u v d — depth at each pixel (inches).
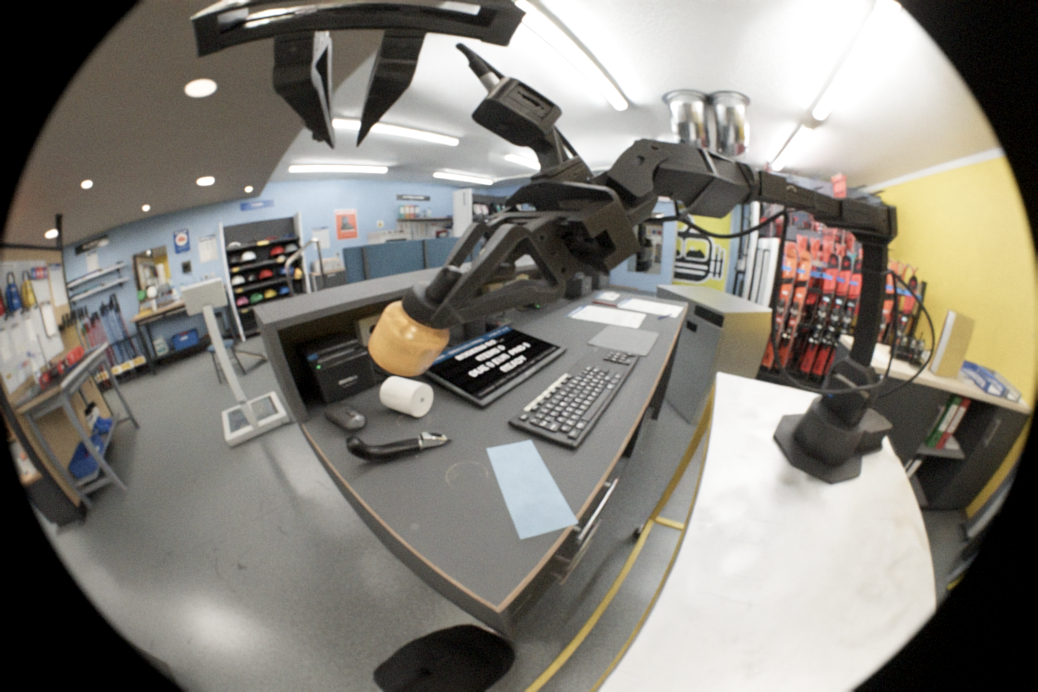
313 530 33.53
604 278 231.46
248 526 29.03
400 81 3.53
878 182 52.27
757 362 57.75
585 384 24.25
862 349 8.94
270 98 34.22
